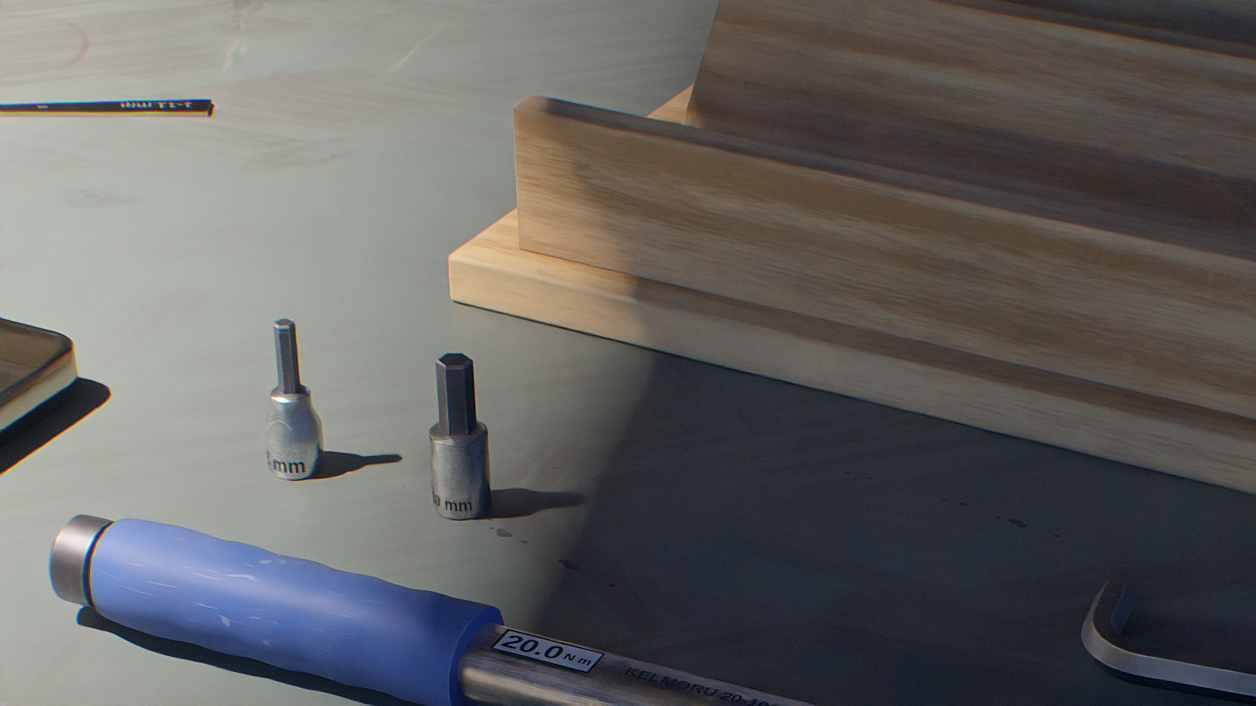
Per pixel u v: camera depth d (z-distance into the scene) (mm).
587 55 1311
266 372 1062
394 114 1256
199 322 1095
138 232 1160
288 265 1135
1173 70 1119
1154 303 989
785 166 1031
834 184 1025
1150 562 953
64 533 911
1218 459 987
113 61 1306
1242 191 1103
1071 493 990
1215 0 1221
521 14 1352
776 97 1177
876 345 1037
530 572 948
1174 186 1112
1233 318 978
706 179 1048
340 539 965
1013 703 886
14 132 1241
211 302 1109
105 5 1362
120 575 899
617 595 937
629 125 1058
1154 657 888
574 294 1079
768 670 901
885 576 946
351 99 1270
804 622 923
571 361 1069
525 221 1094
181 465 1006
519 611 929
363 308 1104
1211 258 971
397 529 971
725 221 1053
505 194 1189
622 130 1055
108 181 1200
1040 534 968
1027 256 1003
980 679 897
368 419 1033
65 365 1030
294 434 989
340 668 880
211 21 1345
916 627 921
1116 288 993
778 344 1048
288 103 1266
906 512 980
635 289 1074
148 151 1225
